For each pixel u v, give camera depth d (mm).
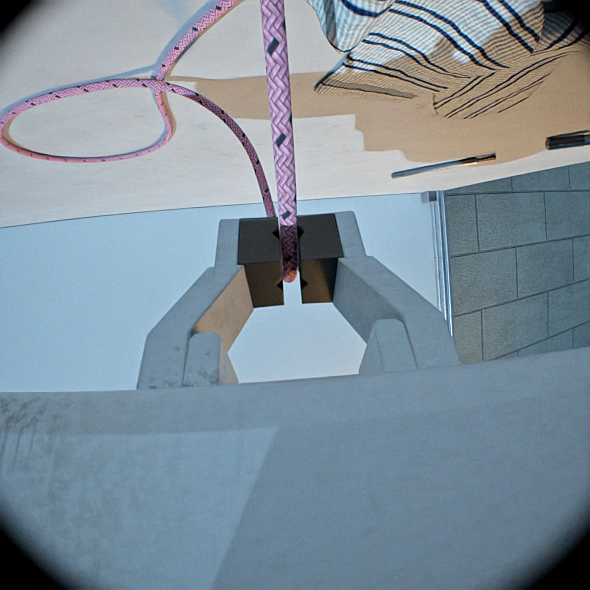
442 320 61
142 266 629
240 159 340
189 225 656
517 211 1177
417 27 132
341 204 779
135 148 260
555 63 159
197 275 668
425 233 878
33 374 566
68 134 207
